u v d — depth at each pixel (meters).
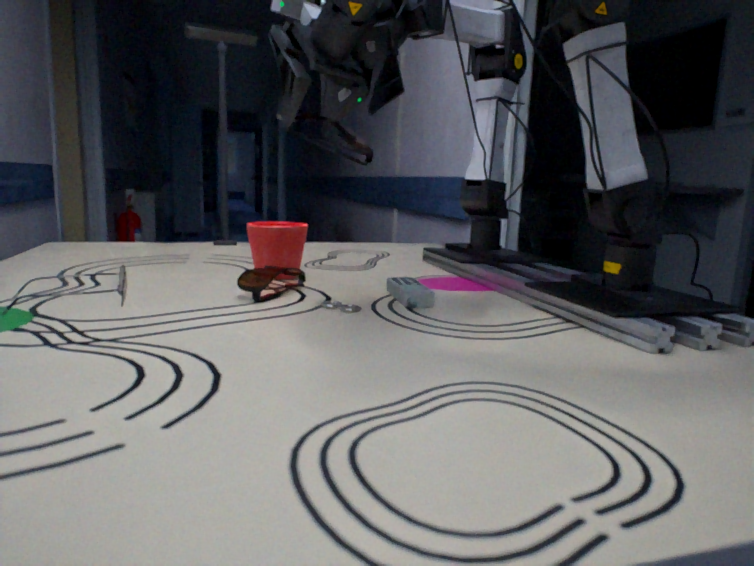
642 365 0.556
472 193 1.080
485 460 0.354
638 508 0.306
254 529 0.276
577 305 0.714
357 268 1.108
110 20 3.839
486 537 0.276
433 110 2.186
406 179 2.457
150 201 4.410
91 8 3.305
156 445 0.358
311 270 1.064
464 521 0.289
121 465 0.332
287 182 7.186
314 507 0.297
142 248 1.293
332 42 0.665
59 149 3.358
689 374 0.534
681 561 0.269
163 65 7.171
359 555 0.260
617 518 0.296
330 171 4.349
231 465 0.337
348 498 0.306
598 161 0.668
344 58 0.690
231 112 13.703
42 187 2.300
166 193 7.325
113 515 0.284
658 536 0.282
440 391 0.469
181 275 0.965
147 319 0.667
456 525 0.285
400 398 0.451
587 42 0.648
